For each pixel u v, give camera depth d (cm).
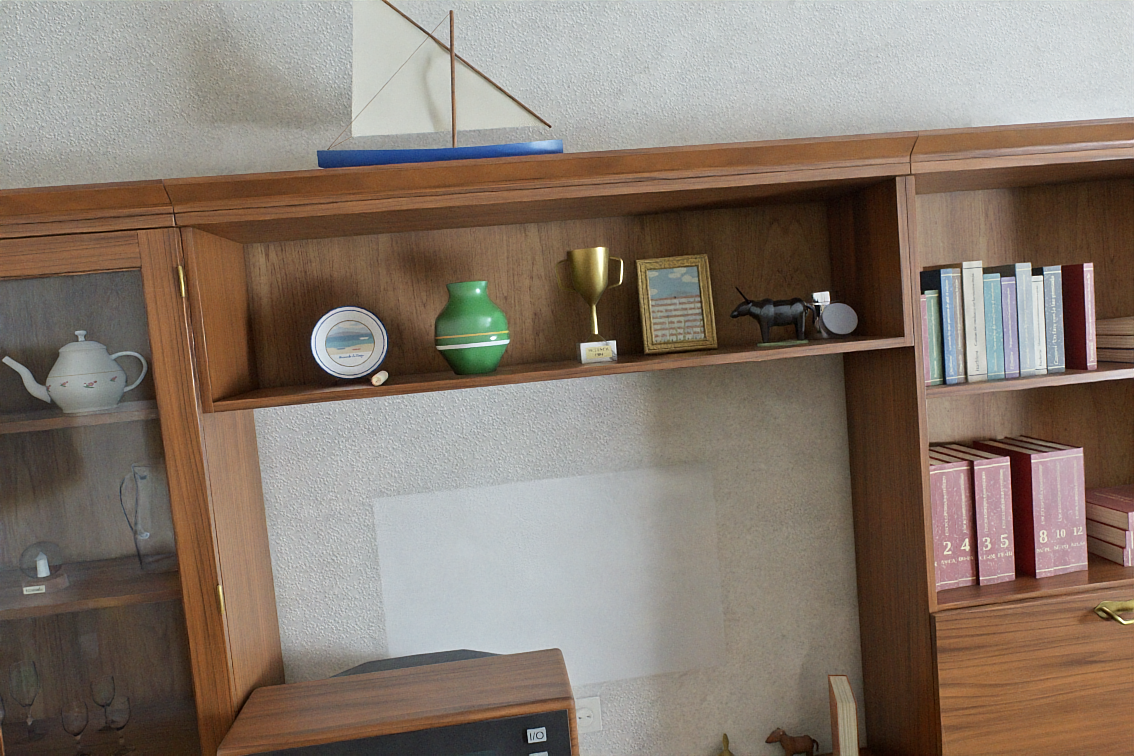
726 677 182.3
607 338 172.5
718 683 182.2
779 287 176.3
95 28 157.9
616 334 172.7
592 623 177.8
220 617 136.0
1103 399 187.3
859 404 173.8
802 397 180.1
